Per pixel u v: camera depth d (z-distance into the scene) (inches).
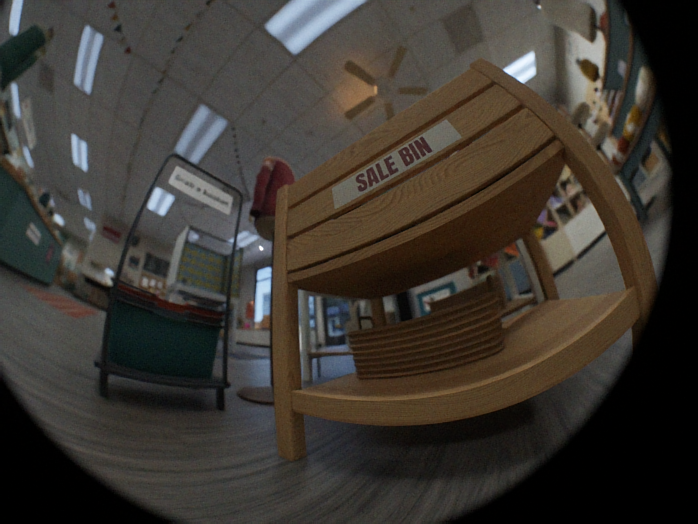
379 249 13.05
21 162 48.61
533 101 7.75
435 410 4.98
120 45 57.82
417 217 12.03
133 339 13.80
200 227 191.33
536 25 44.20
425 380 8.54
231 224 187.83
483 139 10.50
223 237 208.36
